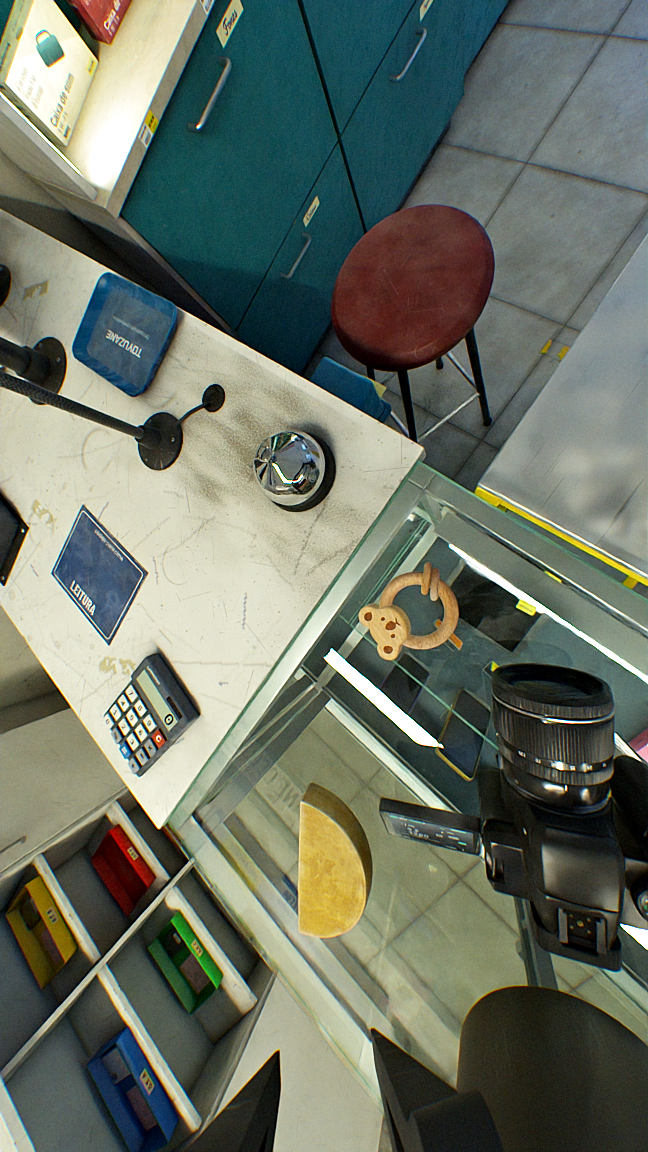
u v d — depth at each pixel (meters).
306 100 0.744
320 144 0.829
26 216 0.751
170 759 0.403
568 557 0.261
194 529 0.392
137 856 1.200
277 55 0.655
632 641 0.245
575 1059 0.210
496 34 1.126
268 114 0.707
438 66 0.939
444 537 0.296
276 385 0.353
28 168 0.663
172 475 0.406
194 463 0.393
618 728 0.596
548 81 1.067
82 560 0.466
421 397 1.218
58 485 0.491
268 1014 0.997
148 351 0.419
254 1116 0.096
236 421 0.371
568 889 0.174
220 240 0.792
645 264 0.298
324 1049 0.998
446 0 0.836
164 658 0.408
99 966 0.904
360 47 0.758
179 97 0.589
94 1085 0.902
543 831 0.184
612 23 0.999
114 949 0.947
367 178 0.993
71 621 0.476
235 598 0.369
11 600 0.535
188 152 0.647
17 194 0.721
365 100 0.844
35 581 0.510
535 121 1.082
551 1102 0.191
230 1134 0.089
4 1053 0.867
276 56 0.655
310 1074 0.937
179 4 0.537
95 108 0.615
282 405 0.350
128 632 0.432
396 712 0.615
